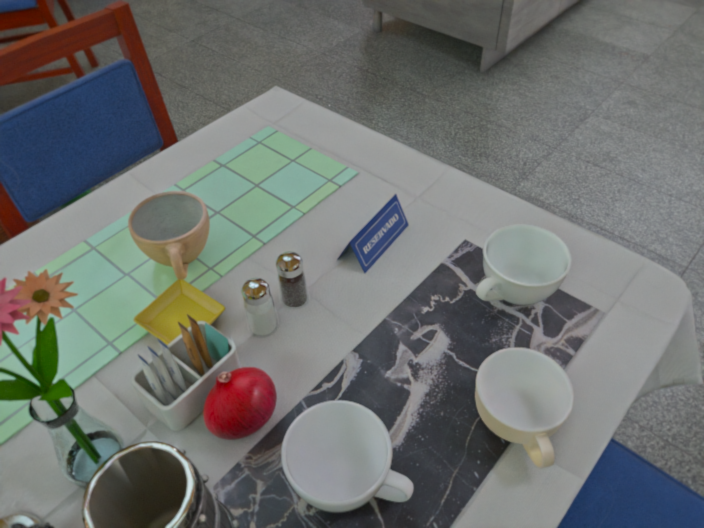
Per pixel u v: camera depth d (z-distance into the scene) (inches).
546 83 101.17
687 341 31.34
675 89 98.71
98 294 32.45
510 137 90.98
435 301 31.47
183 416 26.27
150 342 30.31
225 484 25.07
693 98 96.73
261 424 25.51
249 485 25.01
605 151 87.91
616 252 33.31
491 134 91.65
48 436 26.92
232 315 31.15
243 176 39.07
